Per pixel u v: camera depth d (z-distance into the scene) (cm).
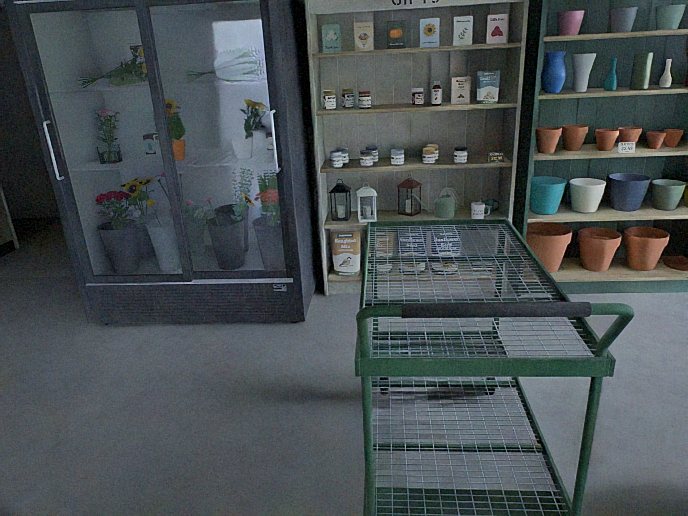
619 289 328.3
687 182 321.9
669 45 304.6
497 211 338.1
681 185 315.4
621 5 298.7
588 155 296.5
